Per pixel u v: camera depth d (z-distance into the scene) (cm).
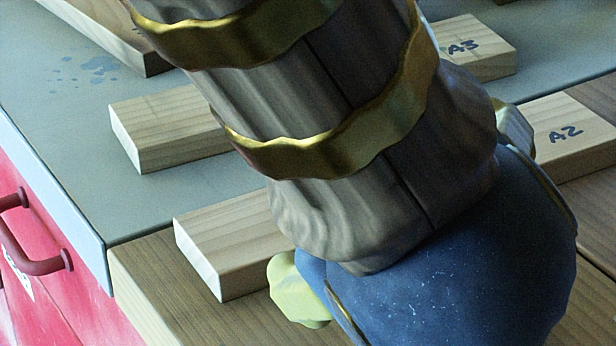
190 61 29.9
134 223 79.7
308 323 61.1
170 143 83.8
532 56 93.7
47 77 96.0
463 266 36.7
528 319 37.5
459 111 34.5
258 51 29.1
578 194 79.0
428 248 36.8
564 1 100.6
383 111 31.5
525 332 37.8
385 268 37.2
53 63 97.8
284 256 61.1
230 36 28.7
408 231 34.7
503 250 36.9
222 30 28.6
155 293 73.8
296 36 29.2
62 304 107.4
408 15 32.4
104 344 97.9
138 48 94.6
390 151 32.9
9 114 91.9
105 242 78.3
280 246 73.3
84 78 95.5
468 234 36.7
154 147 83.5
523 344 38.2
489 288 36.8
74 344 108.1
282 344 69.4
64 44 100.3
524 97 89.0
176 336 70.5
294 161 32.5
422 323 37.1
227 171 83.8
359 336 38.8
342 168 32.3
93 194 82.6
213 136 84.7
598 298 70.7
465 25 94.1
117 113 87.0
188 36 29.2
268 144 32.2
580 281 72.1
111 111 87.6
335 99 31.1
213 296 73.2
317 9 28.9
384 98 31.4
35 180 88.7
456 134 34.2
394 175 33.4
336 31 29.8
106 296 92.4
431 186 33.9
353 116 31.5
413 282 37.0
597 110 86.9
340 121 31.5
